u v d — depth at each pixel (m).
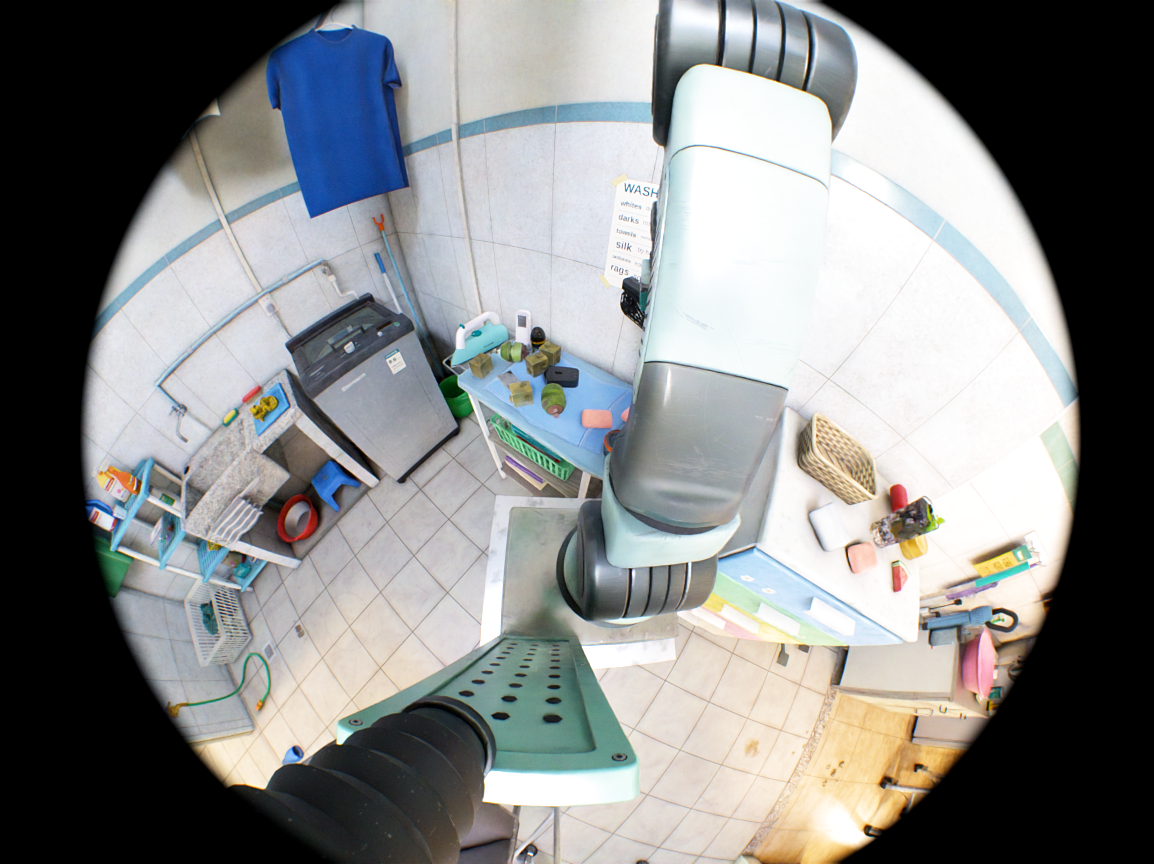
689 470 0.121
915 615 0.253
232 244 0.388
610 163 0.436
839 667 0.869
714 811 0.458
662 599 0.177
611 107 0.324
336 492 1.309
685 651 1.043
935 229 0.138
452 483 1.497
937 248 0.154
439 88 0.374
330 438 1.018
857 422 0.482
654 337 0.103
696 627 1.117
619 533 0.144
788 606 0.450
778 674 0.920
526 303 0.949
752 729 0.747
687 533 0.134
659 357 0.104
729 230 0.073
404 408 1.199
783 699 0.825
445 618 1.057
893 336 0.317
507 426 1.208
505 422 1.221
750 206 0.066
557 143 0.444
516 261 0.822
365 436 1.056
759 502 0.487
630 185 0.457
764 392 0.097
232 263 0.436
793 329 0.083
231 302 0.516
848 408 0.482
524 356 0.892
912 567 0.322
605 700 0.098
